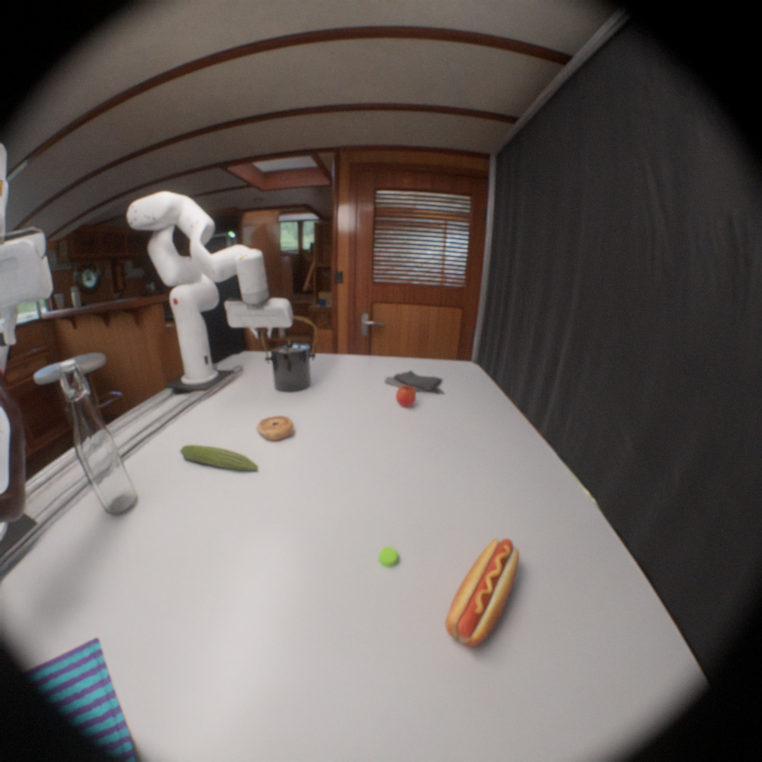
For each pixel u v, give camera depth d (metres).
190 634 0.219
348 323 1.682
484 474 0.521
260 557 0.336
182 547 0.328
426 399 0.852
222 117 0.871
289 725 0.154
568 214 0.517
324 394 0.863
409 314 1.653
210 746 0.119
